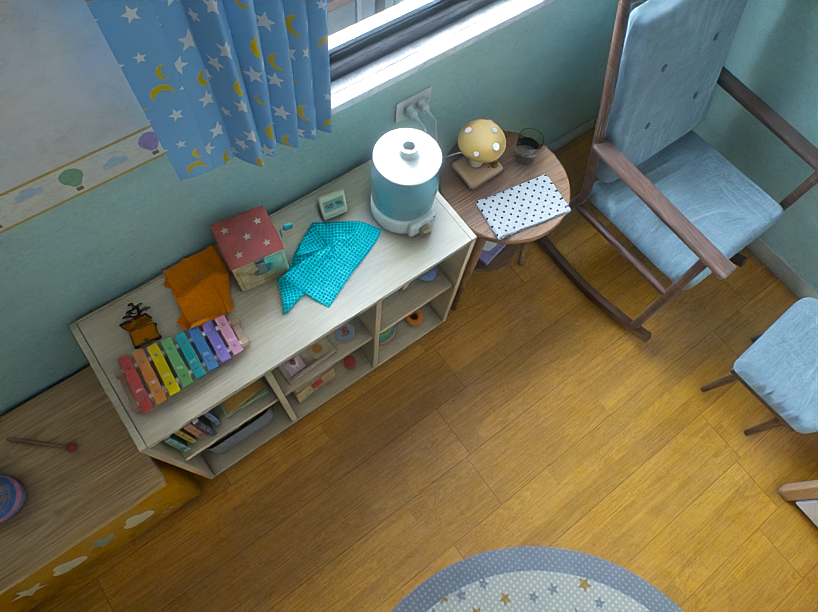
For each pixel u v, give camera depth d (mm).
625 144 1710
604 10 1741
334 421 1935
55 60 831
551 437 1971
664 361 2112
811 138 1899
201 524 1782
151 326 1325
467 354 2063
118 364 1292
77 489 1389
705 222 1828
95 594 1689
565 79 1963
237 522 1792
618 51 1456
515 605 1760
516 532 1844
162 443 1388
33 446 1419
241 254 1277
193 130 916
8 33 764
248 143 967
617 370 2084
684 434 2011
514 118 1959
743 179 1909
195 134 926
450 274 1739
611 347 2117
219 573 1734
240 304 1369
